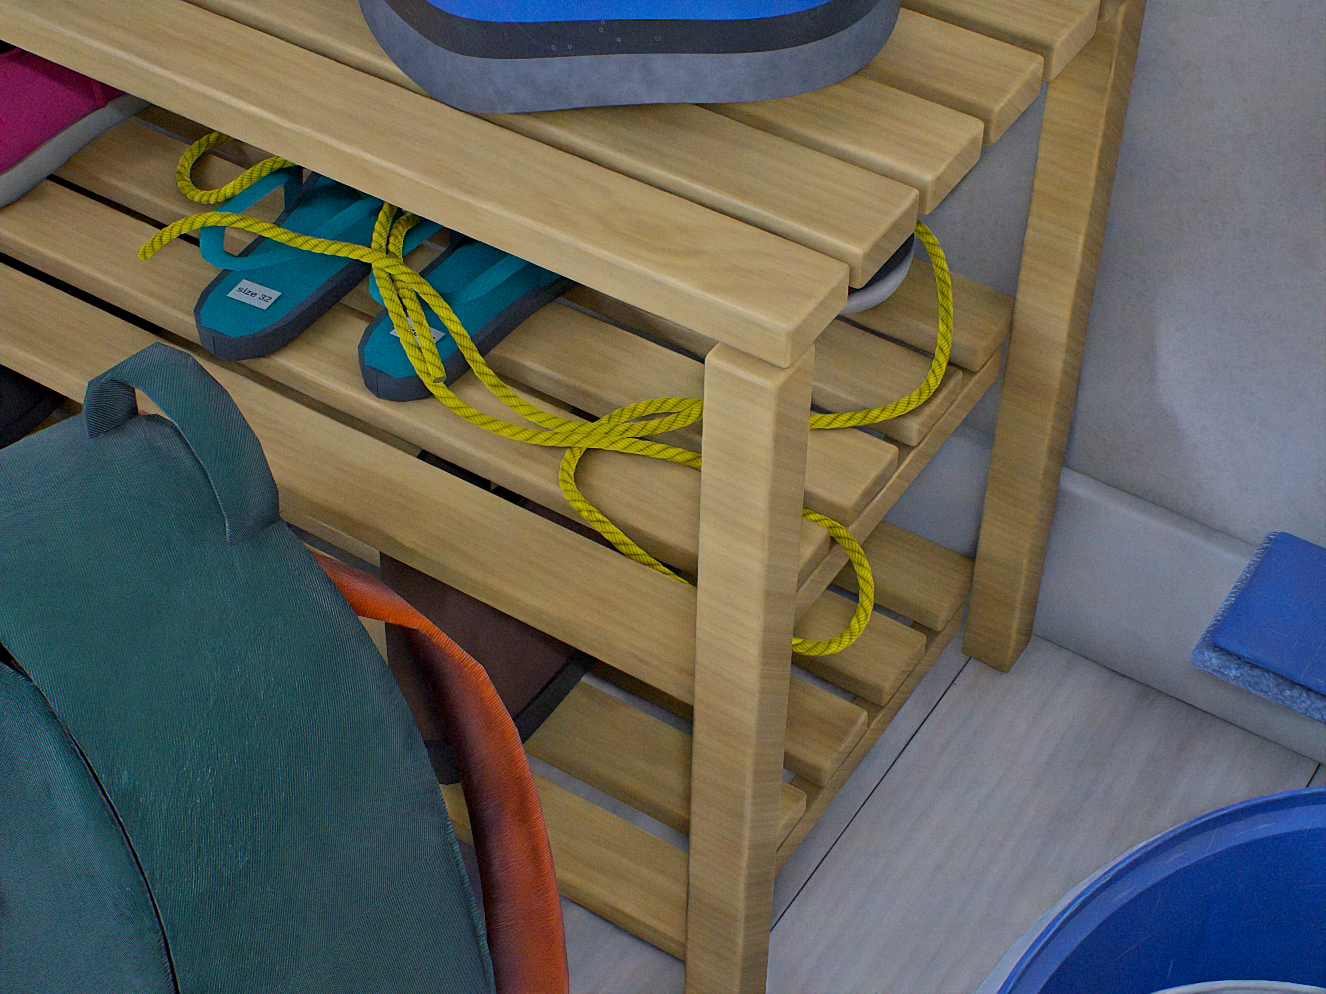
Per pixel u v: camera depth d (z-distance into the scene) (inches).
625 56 32.85
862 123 34.76
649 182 34.14
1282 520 46.05
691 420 41.35
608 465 41.09
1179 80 41.23
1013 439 46.07
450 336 42.65
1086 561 48.93
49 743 30.83
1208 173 42.08
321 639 32.40
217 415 31.90
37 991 33.96
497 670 43.69
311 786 32.09
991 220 45.57
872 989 44.69
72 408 53.31
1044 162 41.52
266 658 31.87
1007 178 44.72
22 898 32.82
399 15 34.98
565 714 46.47
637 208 33.21
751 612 34.98
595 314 52.93
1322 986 38.10
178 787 30.97
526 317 43.77
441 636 34.21
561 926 38.28
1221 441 45.70
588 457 41.24
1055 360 44.21
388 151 34.14
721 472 33.41
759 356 31.98
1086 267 42.95
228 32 36.34
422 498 40.45
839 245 32.79
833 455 41.34
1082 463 48.13
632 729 46.21
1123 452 47.31
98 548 31.90
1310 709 42.41
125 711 30.86
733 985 41.86
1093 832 47.44
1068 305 43.22
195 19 36.60
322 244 42.00
